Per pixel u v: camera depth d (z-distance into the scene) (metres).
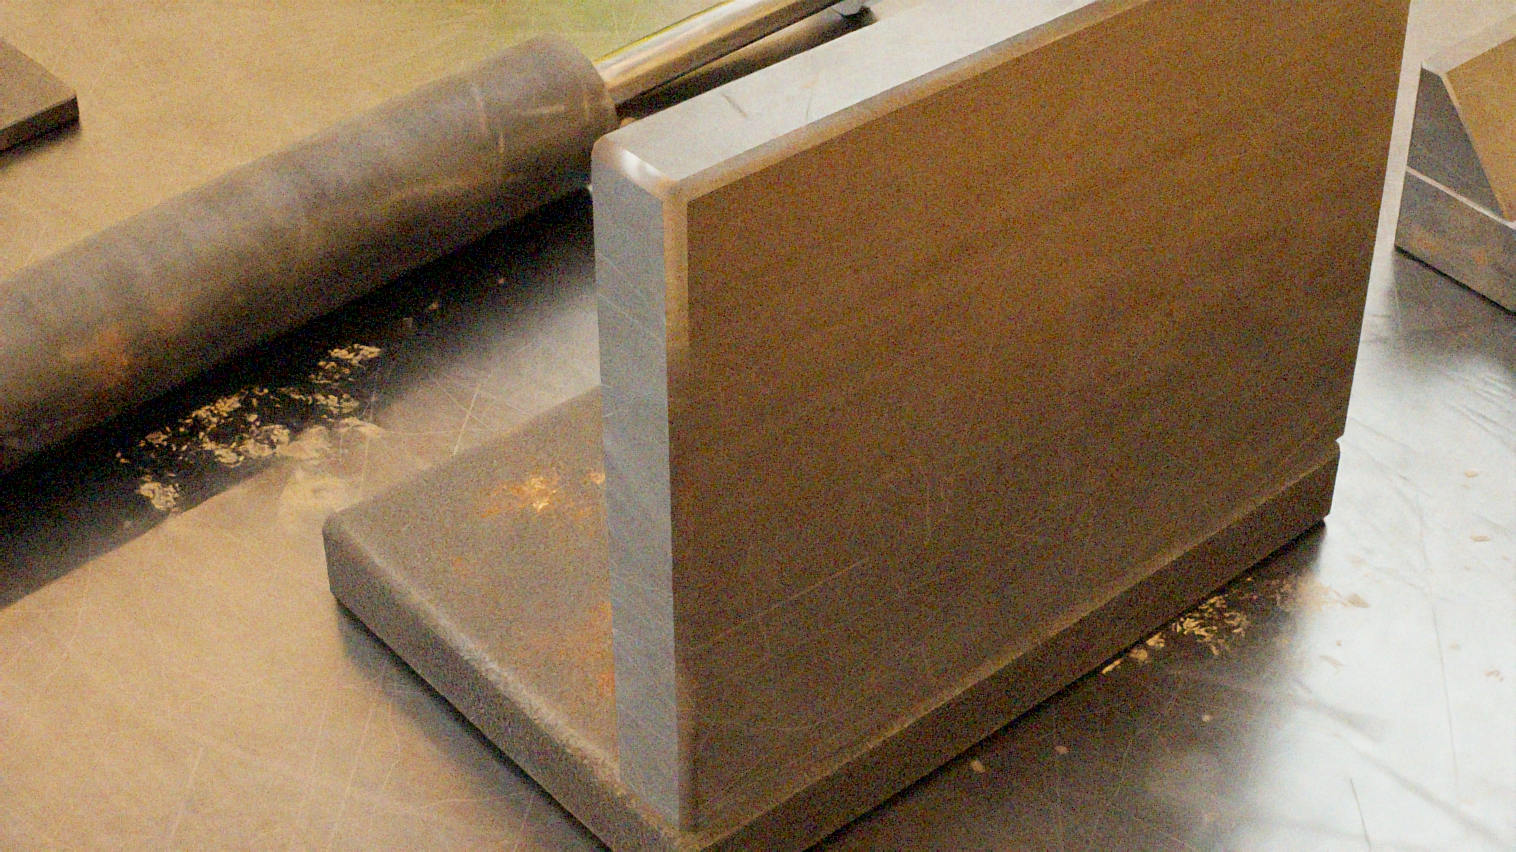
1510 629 0.435
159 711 0.420
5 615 0.439
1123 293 0.378
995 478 0.379
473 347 0.502
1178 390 0.402
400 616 0.421
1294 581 0.446
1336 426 0.443
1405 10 0.394
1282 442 0.433
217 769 0.410
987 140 0.339
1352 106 0.397
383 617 0.427
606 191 0.316
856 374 0.345
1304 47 0.380
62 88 0.575
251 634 0.436
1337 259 0.416
